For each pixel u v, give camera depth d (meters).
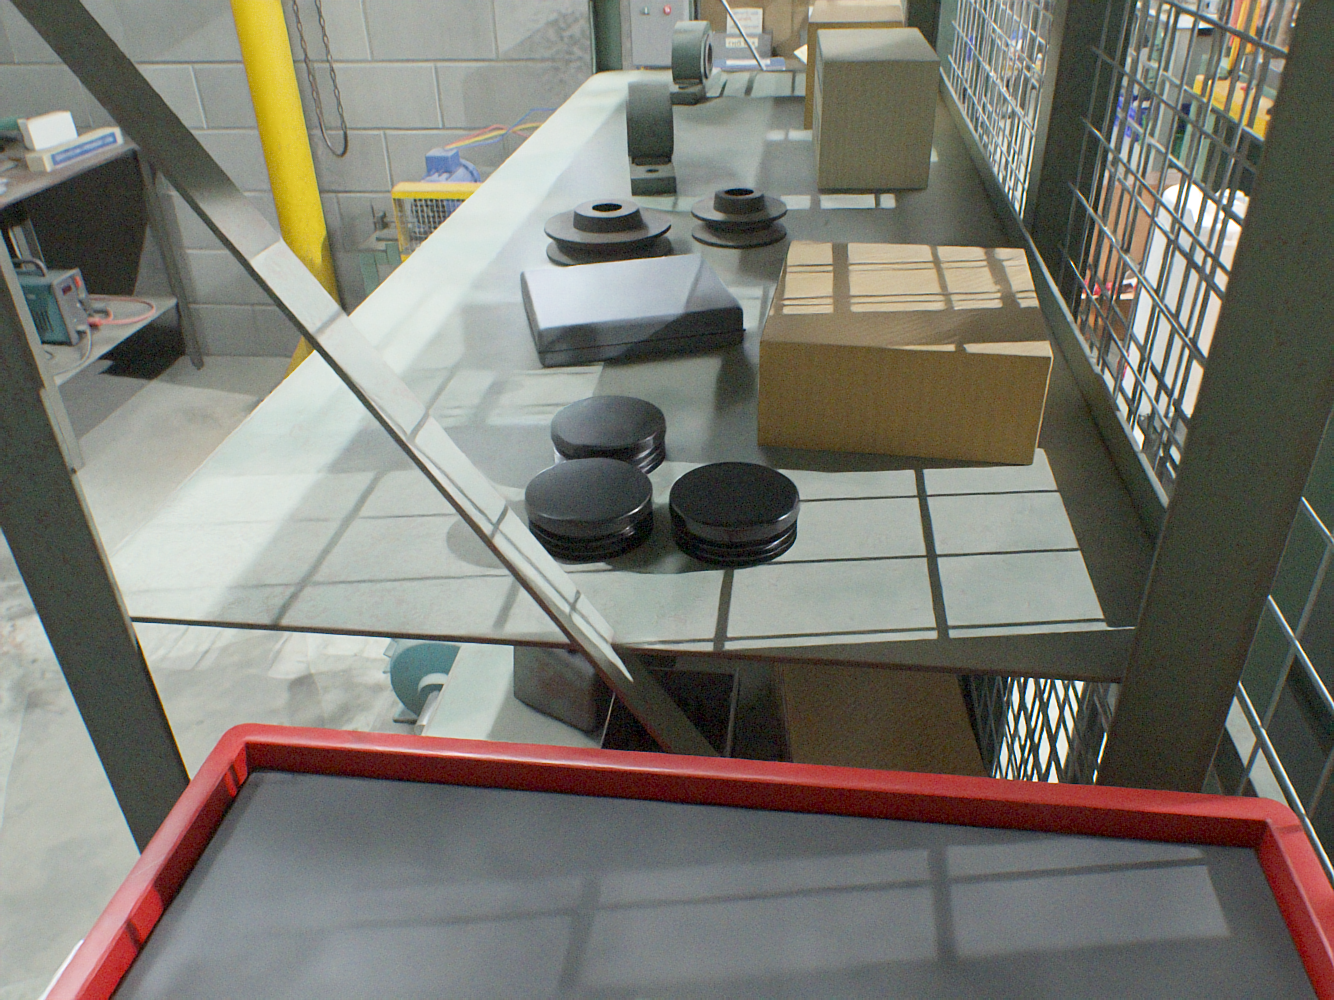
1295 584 0.601
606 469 0.497
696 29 1.317
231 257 3.692
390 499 0.522
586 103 1.335
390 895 0.274
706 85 1.354
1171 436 0.586
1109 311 0.727
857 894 0.271
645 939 0.261
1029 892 0.270
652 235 0.798
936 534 0.483
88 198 3.646
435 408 0.607
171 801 0.500
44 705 2.302
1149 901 0.267
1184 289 0.780
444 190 3.010
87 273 3.803
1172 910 0.264
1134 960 0.253
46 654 2.452
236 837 0.292
